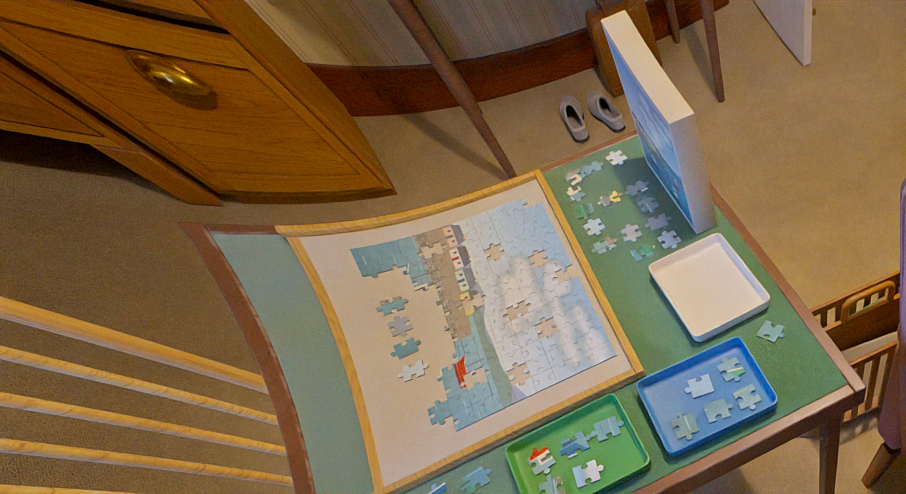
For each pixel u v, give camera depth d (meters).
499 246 0.960
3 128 2.038
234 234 0.995
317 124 2.021
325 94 2.231
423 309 0.907
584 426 0.777
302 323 0.916
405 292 0.928
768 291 0.861
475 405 0.804
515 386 0.812
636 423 0.775
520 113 2.404
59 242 2.039
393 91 2.353
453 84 1.925
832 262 1.852
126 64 1.947
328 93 2.275
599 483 0.734
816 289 1.805
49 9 1.896
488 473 0.759
